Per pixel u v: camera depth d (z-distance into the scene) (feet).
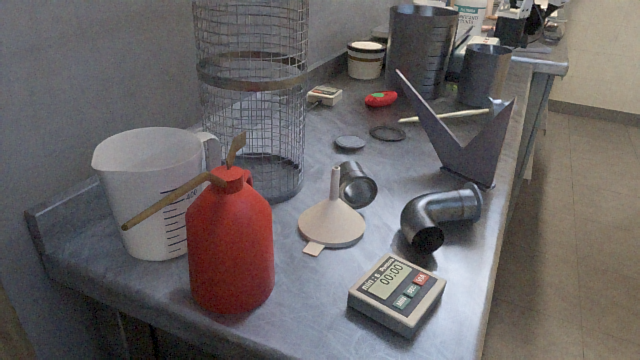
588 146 9.986
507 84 3.564
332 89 3.012
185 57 1.988
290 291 1.434
